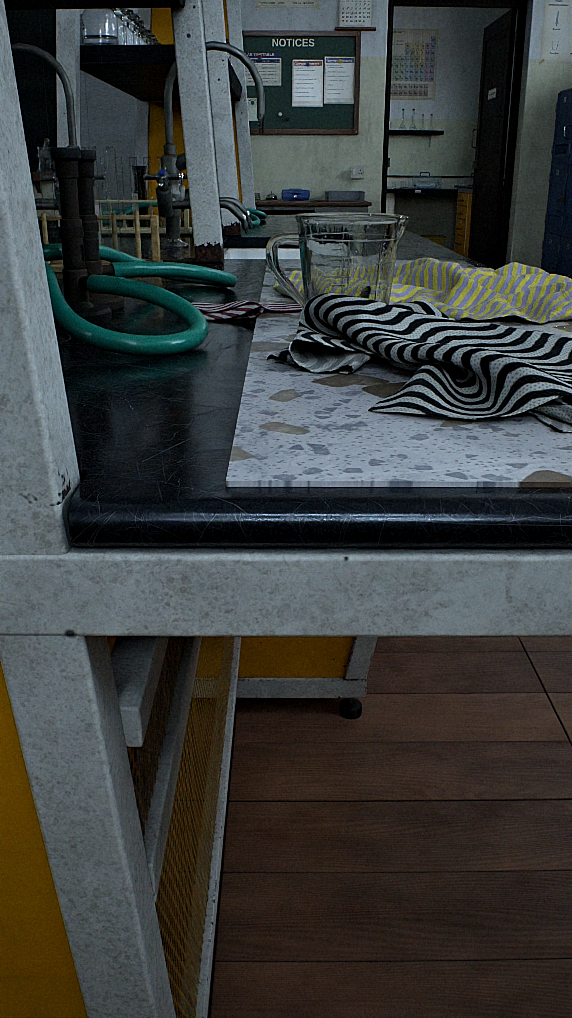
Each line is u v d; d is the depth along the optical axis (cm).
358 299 58.6
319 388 50.4
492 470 36.6
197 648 70.0
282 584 34.8
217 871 91.6
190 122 116.1
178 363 58.2
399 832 126.9
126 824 41.2
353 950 107.1
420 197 900.1
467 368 47.2
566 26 555.4
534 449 39.4
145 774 48.2
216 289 95.1
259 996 100.9
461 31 839.0
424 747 145.9
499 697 159.9
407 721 152.9
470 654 174.3
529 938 108.6
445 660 172.2
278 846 124.3
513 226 606.2
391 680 165.4
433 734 149.3
